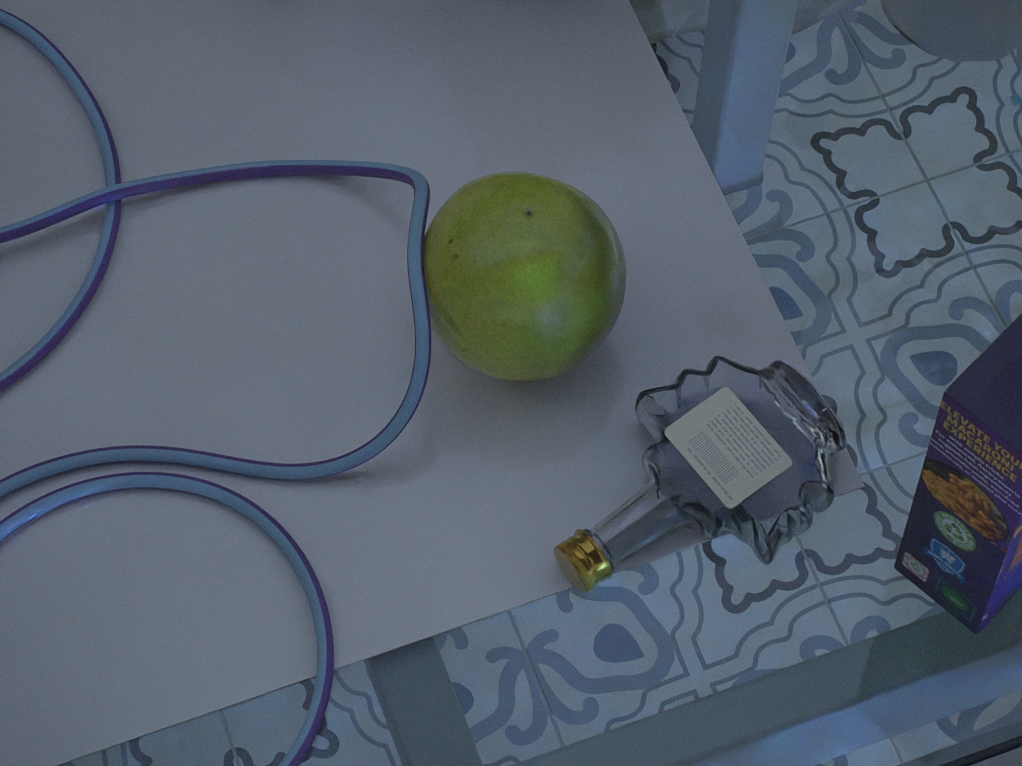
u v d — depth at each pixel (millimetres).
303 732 885
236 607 912
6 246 982
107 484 929
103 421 947
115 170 991
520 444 941
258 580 917
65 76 1013
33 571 919
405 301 970
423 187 943
